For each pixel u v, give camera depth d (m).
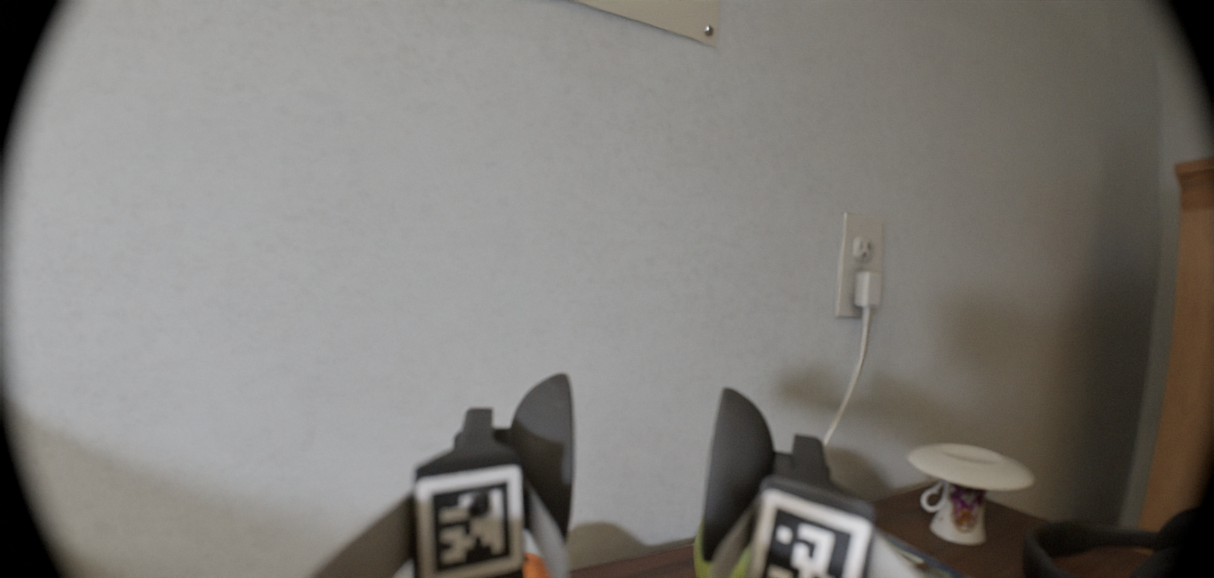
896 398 0.655
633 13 0.448
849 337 0.605
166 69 0.304
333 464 0.368
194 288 0.322
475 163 0.400
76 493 0.291
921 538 0.496
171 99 0.307
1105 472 1.072
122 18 0.288
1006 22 0.736
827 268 0.580
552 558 0.085
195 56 0.311
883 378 0.639
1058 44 0.825
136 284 0.306
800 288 0.563
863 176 0.598
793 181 0.548
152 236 0.309
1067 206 0.860
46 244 0.278
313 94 0.347
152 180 0.306
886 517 0.543
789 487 0.093
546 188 0.427
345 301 0.366
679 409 0.502
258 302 0.341
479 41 0.395
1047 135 0.811
